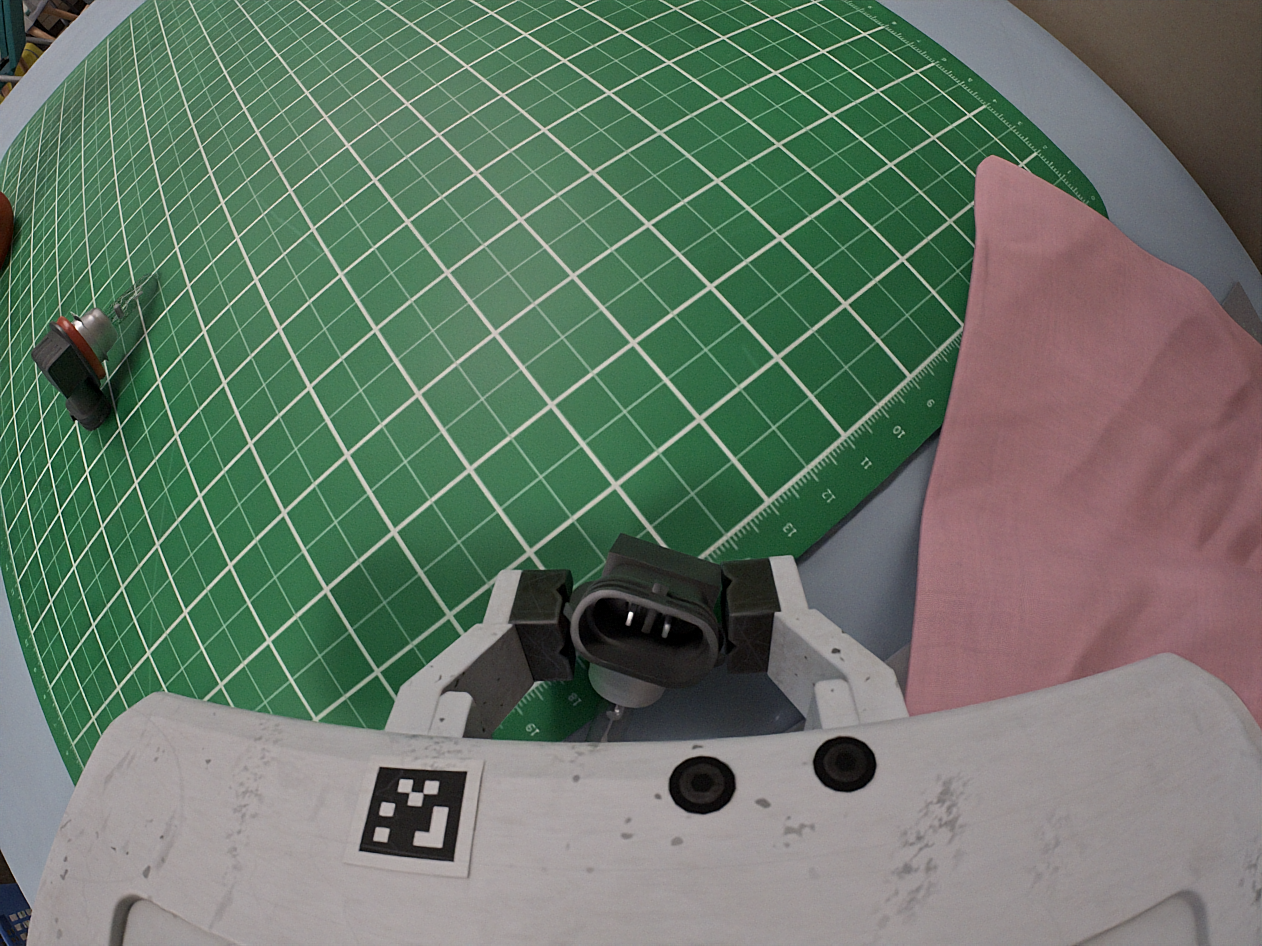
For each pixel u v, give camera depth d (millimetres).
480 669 95
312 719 128
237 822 57
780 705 124
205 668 132
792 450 132
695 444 134
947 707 105
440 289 146
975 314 131
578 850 56
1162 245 138
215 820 57
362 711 128
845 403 133
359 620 132
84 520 144
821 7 161
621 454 134
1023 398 129
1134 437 123
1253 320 127
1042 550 114
